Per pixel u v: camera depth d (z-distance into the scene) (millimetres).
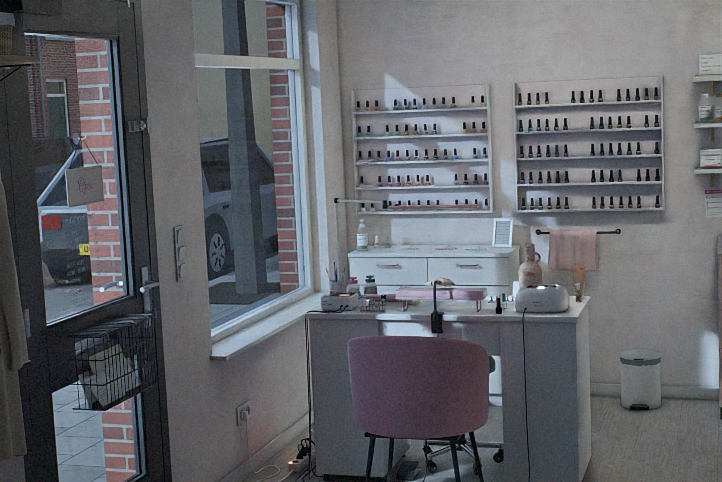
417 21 6624
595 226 6472
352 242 6906
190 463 4881
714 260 6306
